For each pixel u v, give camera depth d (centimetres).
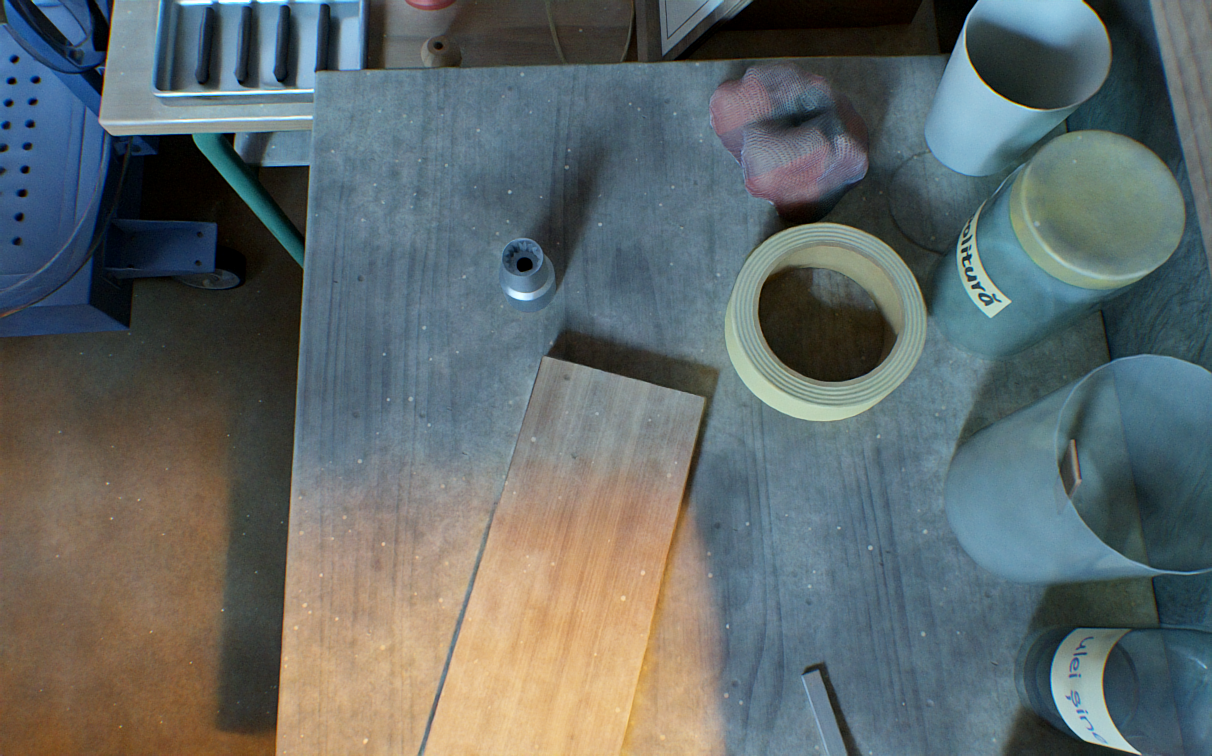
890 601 46.7
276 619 129.1
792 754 44.7
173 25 66.3
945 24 72.3
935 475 48.4
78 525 132.3
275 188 146.7
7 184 127.0
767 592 46.8
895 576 47.0
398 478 48.1
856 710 45.3
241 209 145.6
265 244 144.1
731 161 53.2
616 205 52.4
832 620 46.4
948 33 71.8
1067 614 46.6
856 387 46.6
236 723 125.4
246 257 143.5
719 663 45.8
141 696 126.2
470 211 52.2
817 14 65.5
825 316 50.7
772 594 46.7
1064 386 49.8
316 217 52.0
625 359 50.0
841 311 50.8
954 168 52.7
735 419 49.1
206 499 133.4
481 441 48.7
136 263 130.3
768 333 50.4
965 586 46.9
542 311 50.7
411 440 48.7
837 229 48.9
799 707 45.3
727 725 45.0
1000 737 45.0
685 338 50.3
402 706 45.2
